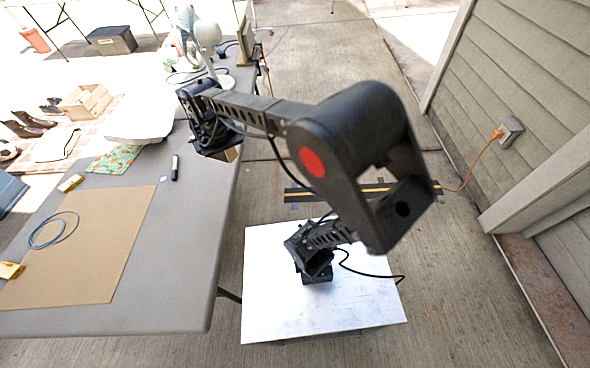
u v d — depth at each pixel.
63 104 2.359
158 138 0.998
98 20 4.448
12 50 3.811
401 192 0.208
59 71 3.219
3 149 2.037
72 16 4.715
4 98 2.864
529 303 1.201
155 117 1.093
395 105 0.182
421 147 1.905
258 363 1.125
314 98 2.423
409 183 0.213
